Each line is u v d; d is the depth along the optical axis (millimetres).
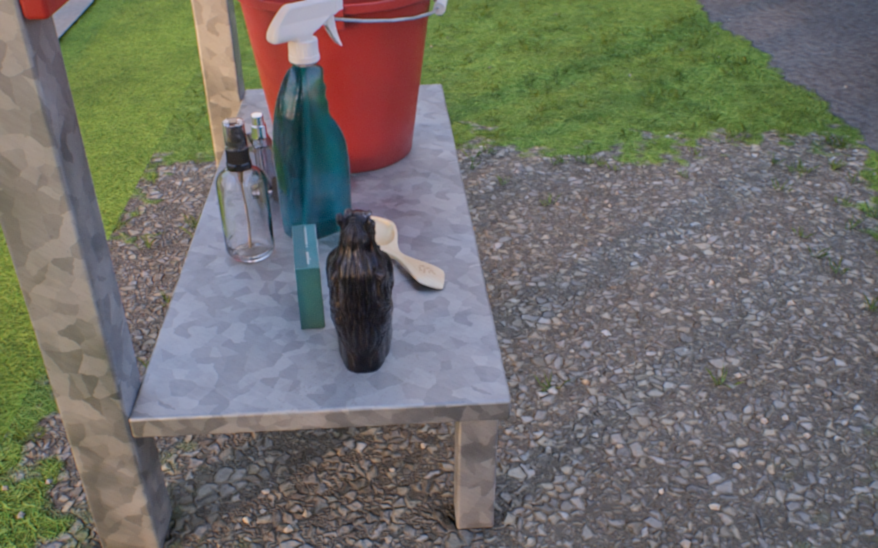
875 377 1129
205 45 1442
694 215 1519
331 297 808
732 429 1045
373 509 938
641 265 1374
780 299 1288
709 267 1368
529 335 1213
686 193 1593
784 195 1584
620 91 2063
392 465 995
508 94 2049
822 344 1191
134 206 1559
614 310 1265
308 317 901
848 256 1395
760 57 2280
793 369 1144
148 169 1696
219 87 1482
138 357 1174
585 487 964
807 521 921
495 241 1443
